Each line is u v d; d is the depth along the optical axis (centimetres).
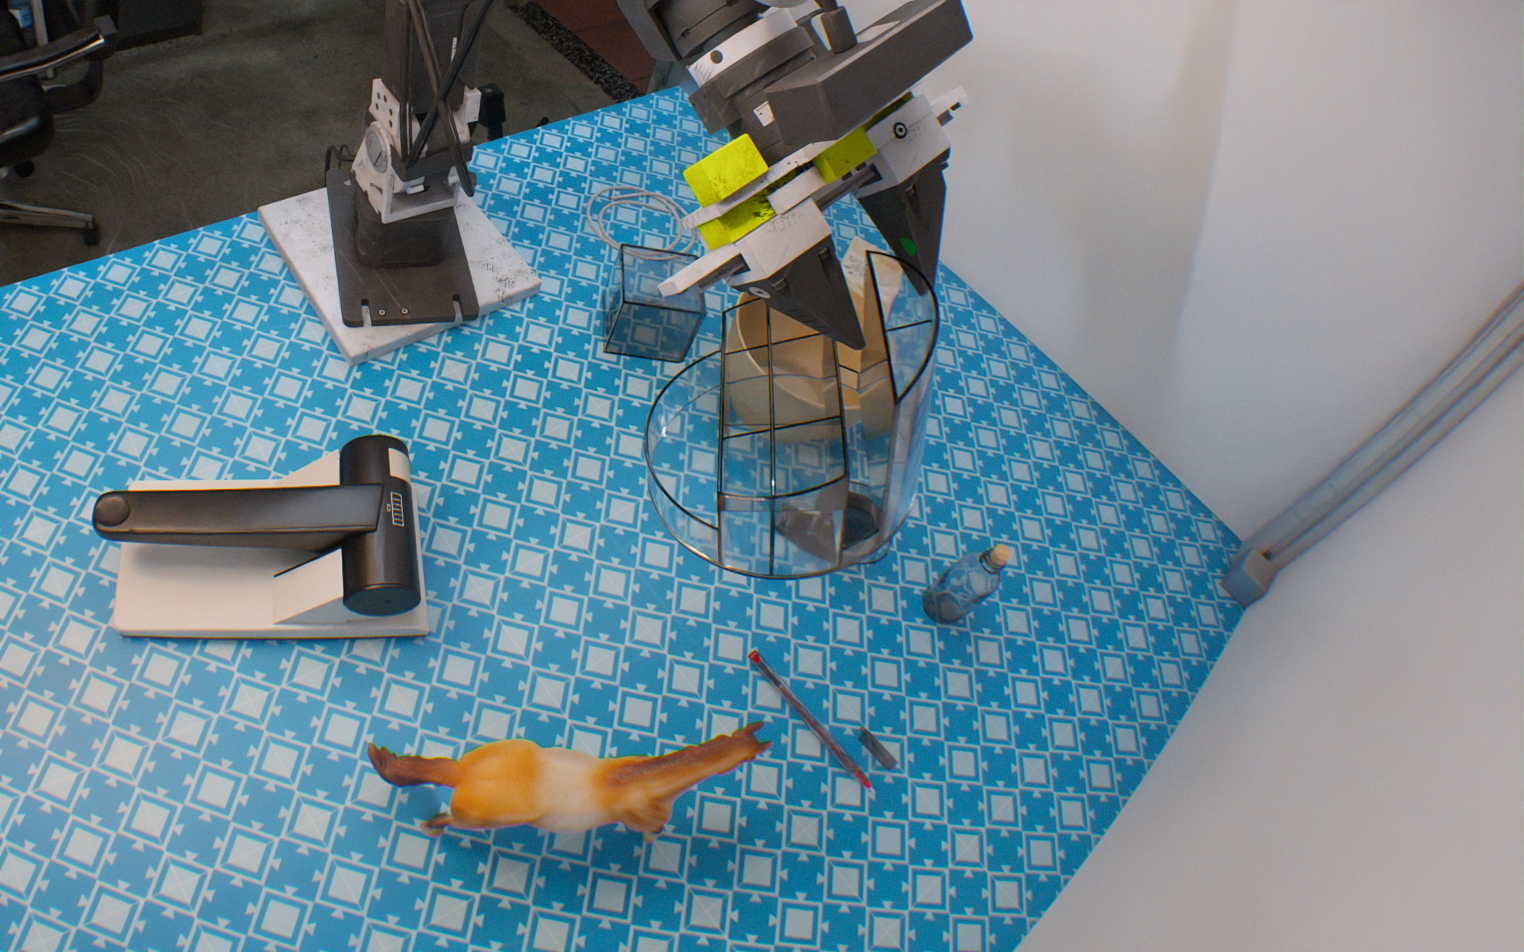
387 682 60.1
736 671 62.8
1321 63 60.2
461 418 78.8
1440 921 17.4
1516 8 44.8
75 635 59.2
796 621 66.3
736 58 41.9
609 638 64.4
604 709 60.0
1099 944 37.6
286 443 74.7
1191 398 76.7
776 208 41.0
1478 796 20.8
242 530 58.9
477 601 65.8
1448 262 52.9
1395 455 56.3
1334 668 41.9
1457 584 35.0
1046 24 83.3
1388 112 55.8
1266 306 68.5
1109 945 36.6
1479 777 21.6
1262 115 65.9
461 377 82.3
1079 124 82.7
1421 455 53.8
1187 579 69.8
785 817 54.1
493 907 48.6
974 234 97.0
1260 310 69.1
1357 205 59.5
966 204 97.1
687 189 106.8
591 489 74.6
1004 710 60.4
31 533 64.7
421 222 84.2
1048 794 54.7
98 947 43.4
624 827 53.3
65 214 195.9
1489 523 36.1
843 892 49.8
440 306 84.9
